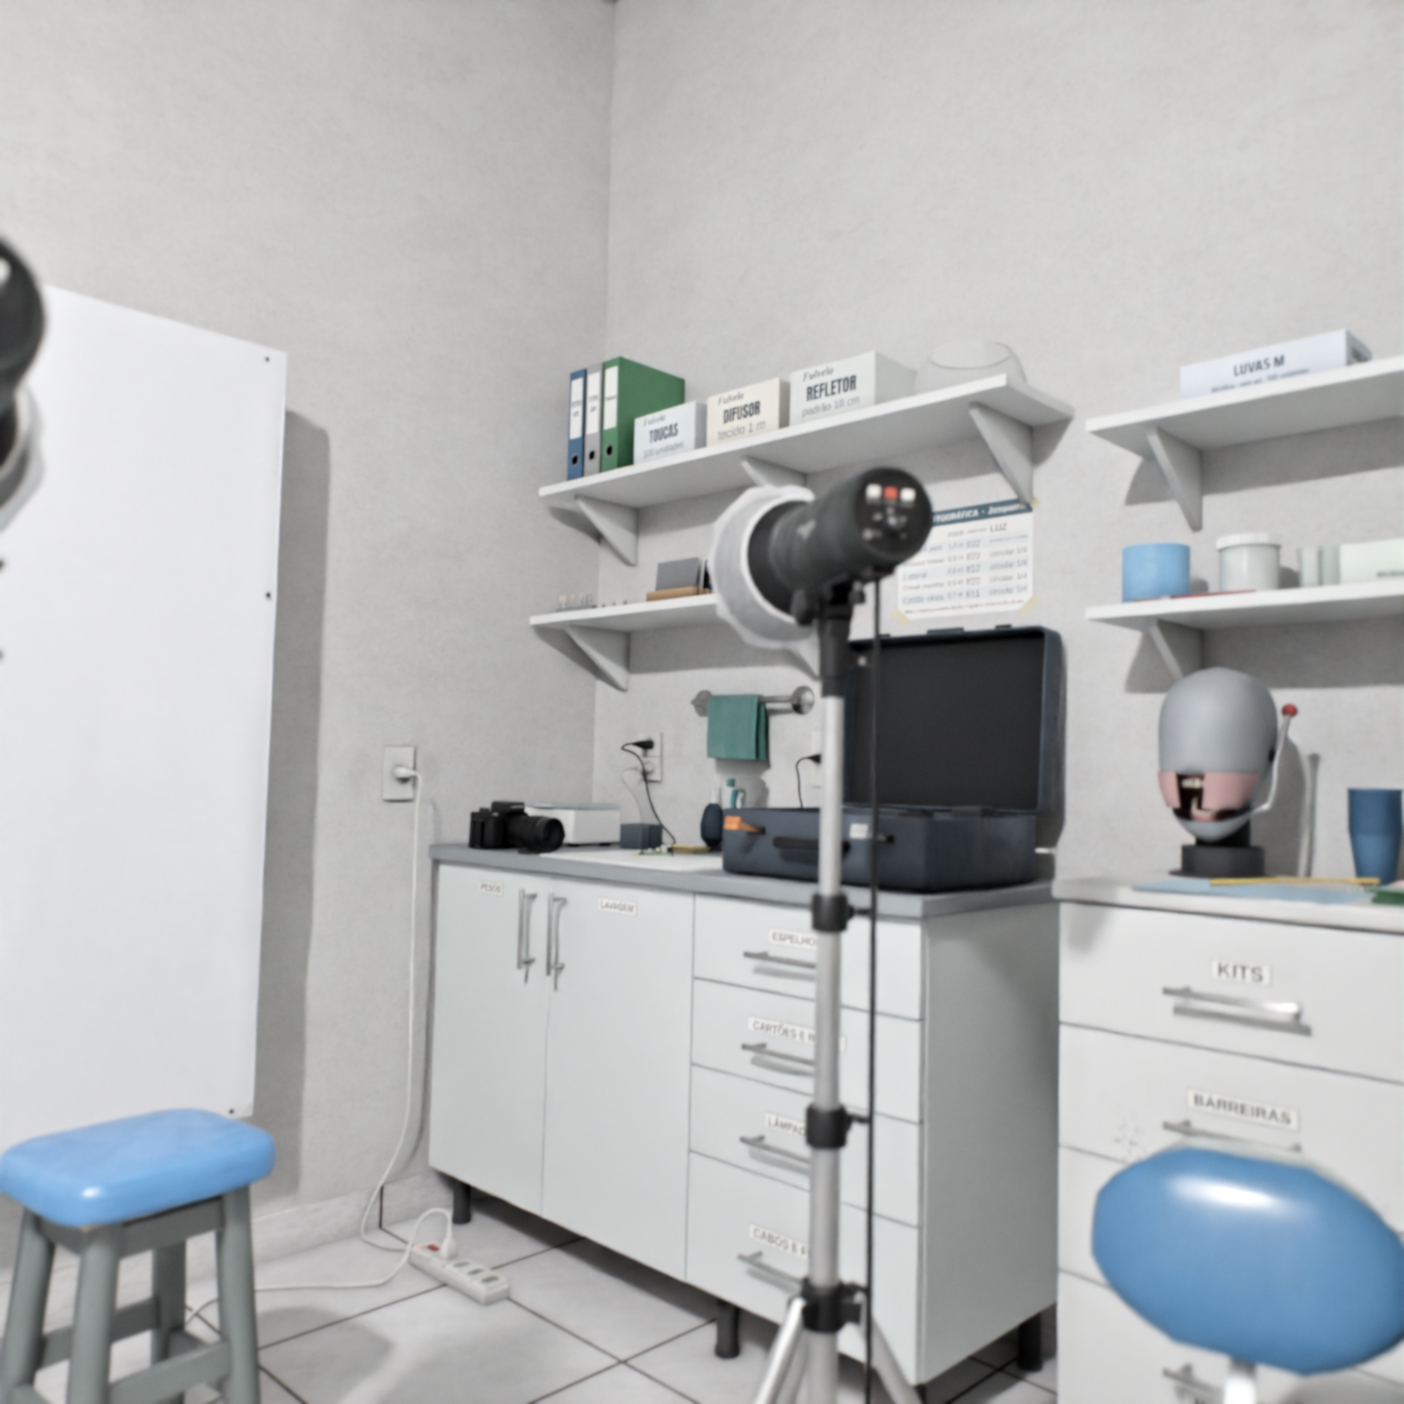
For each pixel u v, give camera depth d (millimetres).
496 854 2439
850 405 2233
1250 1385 1007
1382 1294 959
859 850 1857
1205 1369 1437
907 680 2273
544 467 2921
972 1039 1822
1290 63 1899
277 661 2414
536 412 2908
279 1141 2390
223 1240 1548
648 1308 2187
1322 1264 982
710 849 2610
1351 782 1774
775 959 1869
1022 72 2247
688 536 2814
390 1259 2377
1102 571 2073
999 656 2141
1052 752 2042
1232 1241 1020
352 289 2558
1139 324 2052
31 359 695
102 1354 1408
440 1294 2225
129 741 2022
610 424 2699
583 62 3047
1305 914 1385
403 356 2644
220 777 2122
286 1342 2027
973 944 1831
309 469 2476
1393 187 1782
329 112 2531
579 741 2978
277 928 2399
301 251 2476
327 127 2526
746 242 2736
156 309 2260
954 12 2365
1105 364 2092
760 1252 1902
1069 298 2149
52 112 2138
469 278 2777
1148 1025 1511
